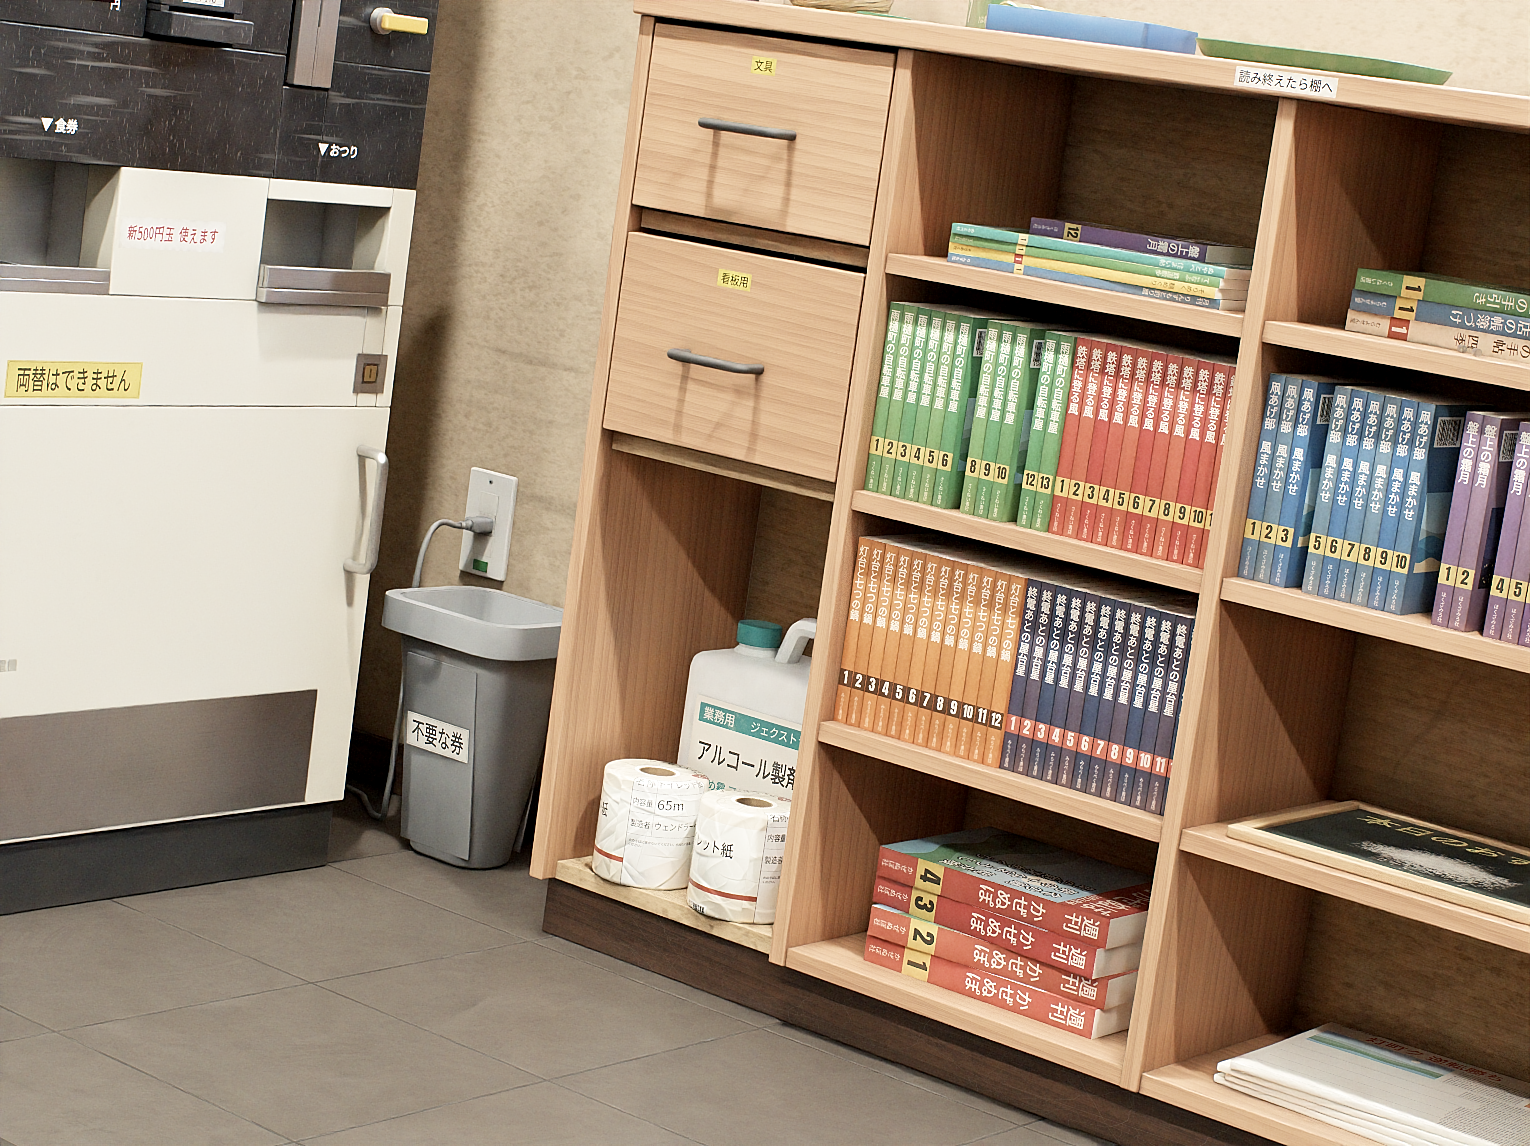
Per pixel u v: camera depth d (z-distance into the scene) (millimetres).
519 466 3538
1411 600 2586
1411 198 2778
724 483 3244
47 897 3022
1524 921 2508
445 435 3608
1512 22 2776
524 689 3341
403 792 3415
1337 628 2835
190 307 2998
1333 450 2607
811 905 2974
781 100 2919
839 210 2882
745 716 3136
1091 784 2767
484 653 3285
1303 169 2617
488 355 3561
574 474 3487
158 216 2945
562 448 3497
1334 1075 2693
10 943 2902
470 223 3571
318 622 3219
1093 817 2740
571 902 3161
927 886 2903
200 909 3096
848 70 2870
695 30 2980
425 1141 2538
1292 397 2629
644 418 3038
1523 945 2493
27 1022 2690
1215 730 2696
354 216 3214
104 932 2977
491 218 3551
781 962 2957
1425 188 2795
